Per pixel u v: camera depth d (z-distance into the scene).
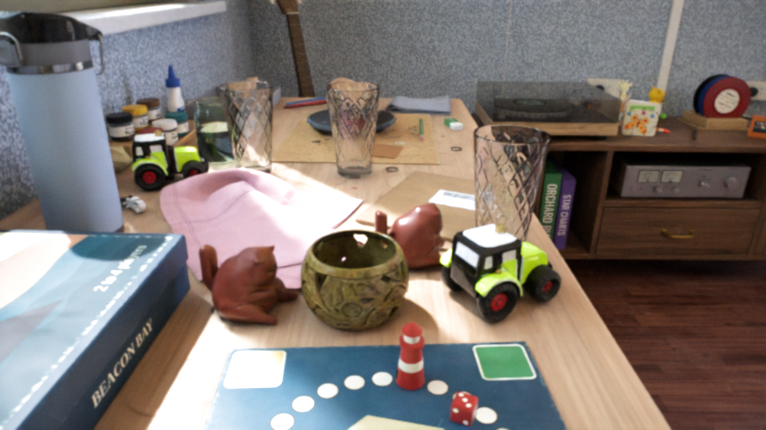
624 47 2.077
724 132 1.909
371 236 0.519
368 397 0.393
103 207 0.591
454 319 0.491
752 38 2.063
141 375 0.418
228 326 0.478
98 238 0.502
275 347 0.452
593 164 1.885
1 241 0.494
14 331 0.368
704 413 1.397
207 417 0.373
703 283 2.009
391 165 0.898
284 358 0.432
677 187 1.839
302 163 0.904
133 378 0.414
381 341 0.460
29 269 0.447
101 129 0.575
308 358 0.433
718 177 1.824
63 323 0.377
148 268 0.452
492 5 2.017
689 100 2.162
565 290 0.539
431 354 0.439
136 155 0.764
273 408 0.382
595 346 0.456
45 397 0.311
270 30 2.053
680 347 1.653
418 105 1.293
